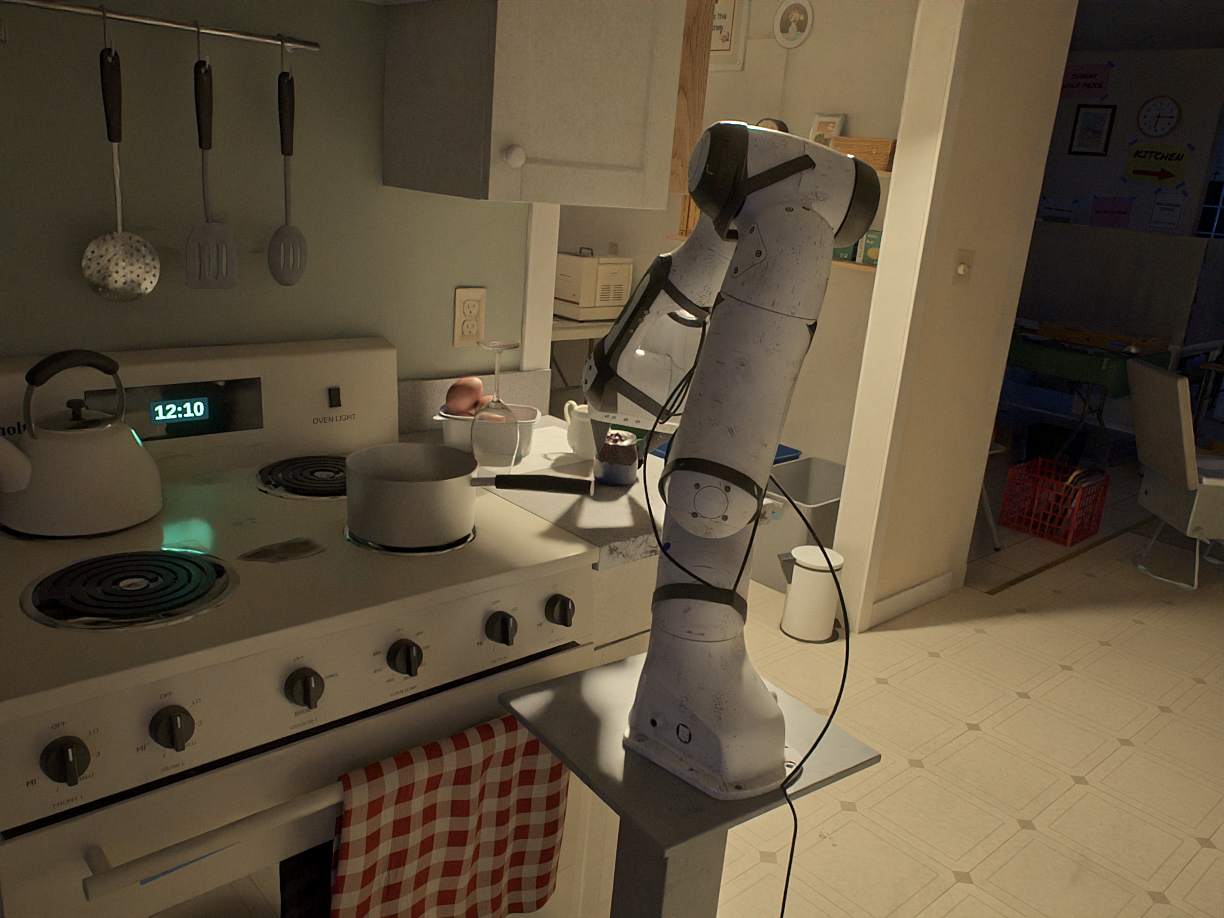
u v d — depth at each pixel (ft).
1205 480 12.481
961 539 12.033
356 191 5.550
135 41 4.612
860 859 7.184
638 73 5.370
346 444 5.615
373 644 3.888
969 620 11.404
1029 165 10.718
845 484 10.649
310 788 3.783
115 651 3.313
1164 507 13.203
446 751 3.933
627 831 4.096
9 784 3.063
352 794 3.647
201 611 3.619
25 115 4.397
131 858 3.354
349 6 5.248
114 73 4.401
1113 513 15.917
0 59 4.281
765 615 11.048
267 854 3.729
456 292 6.157
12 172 4.420
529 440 5.861
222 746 3.515
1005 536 14.362
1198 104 23.183
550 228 6.485
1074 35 22.739
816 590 10.317
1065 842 7.587
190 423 4.992
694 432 3.382
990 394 11.533
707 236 3.958
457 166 5.066
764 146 3.435
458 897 4.151
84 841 3.225
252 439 5.234
